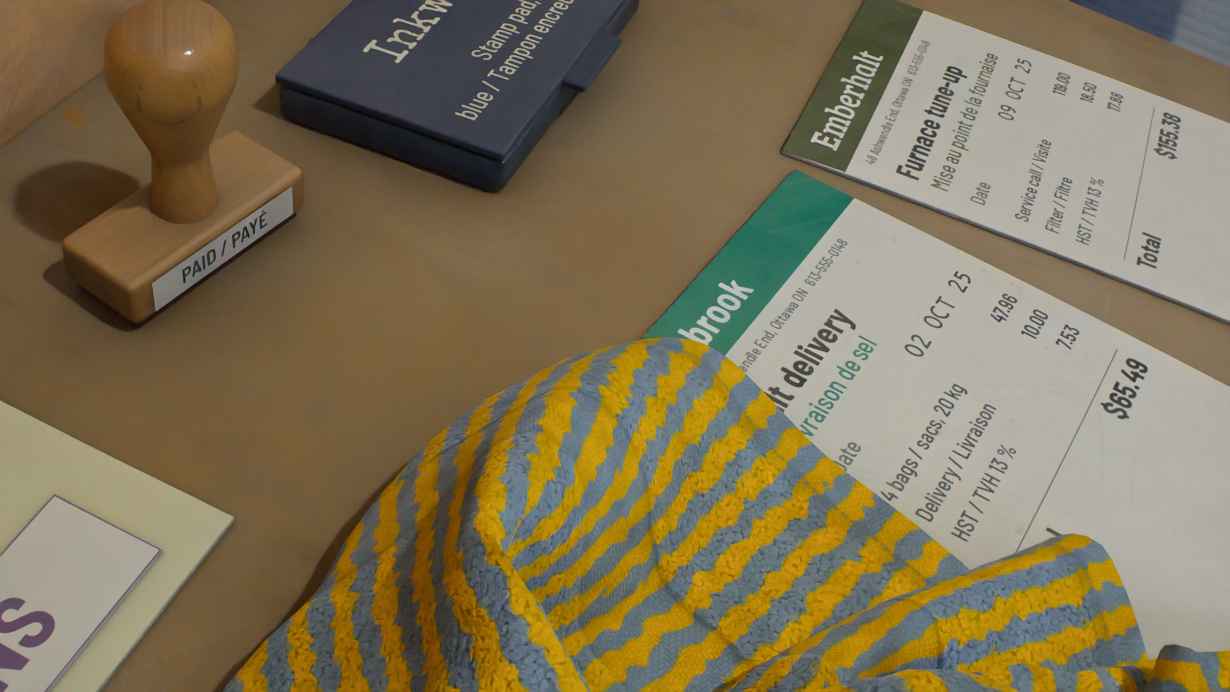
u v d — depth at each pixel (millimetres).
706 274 359
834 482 314
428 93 376
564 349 338
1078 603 282
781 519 307
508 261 356
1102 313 370
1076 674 268
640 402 285
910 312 358
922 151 406
